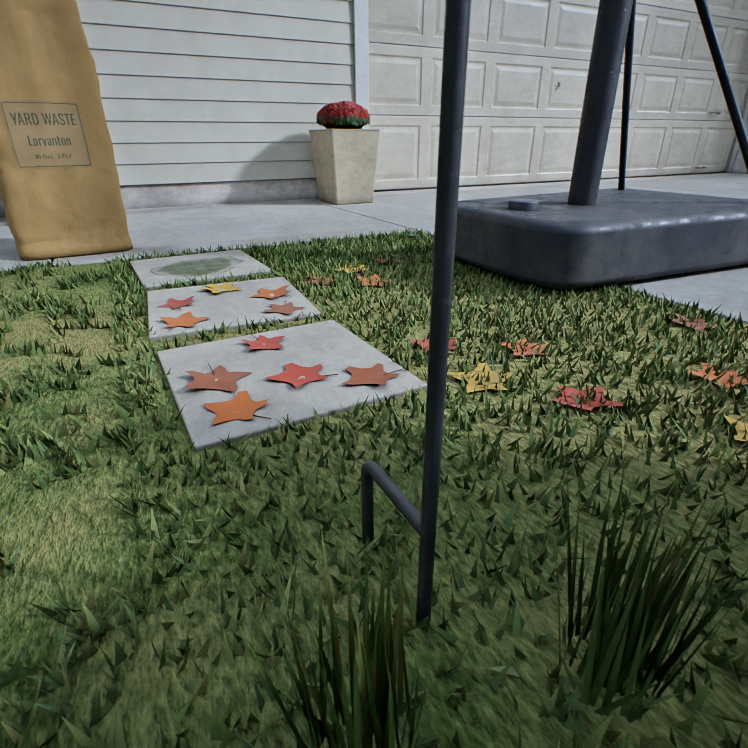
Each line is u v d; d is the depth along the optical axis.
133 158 2.924
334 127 3.050
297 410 0.764
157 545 0.523
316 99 3.259
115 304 1.279
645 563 0.349
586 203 1.563
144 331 1.099
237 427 0.719
